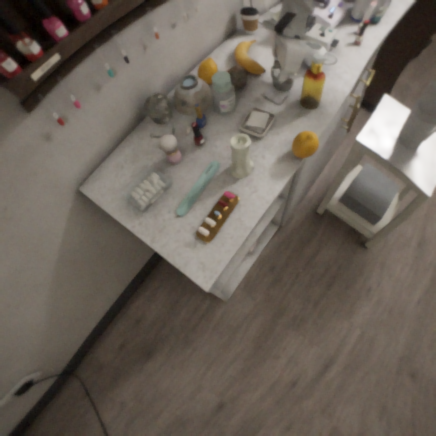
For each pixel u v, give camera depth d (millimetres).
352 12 862
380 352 1108
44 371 1035
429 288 1174
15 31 360
